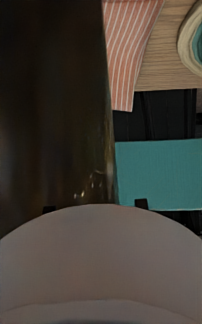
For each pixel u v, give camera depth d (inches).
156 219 4.19
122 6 11.81
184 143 23.08
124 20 12.54
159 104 92.66
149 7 11.97
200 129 162.81
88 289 3.29
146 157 22.88
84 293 3.26
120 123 92.23
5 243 4.26
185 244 3.97
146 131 83.65
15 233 4.31
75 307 2.37
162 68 17.12
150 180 22.76
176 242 3.93
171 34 14.23
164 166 22.90
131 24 12.78
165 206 22.68
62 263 3.59
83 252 3.66
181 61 16.52
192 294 3.41
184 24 13.09
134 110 92.52
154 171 22.83
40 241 3.94
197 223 90.00
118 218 4.06
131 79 15.43
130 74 15.30
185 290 3.41
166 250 3.77
